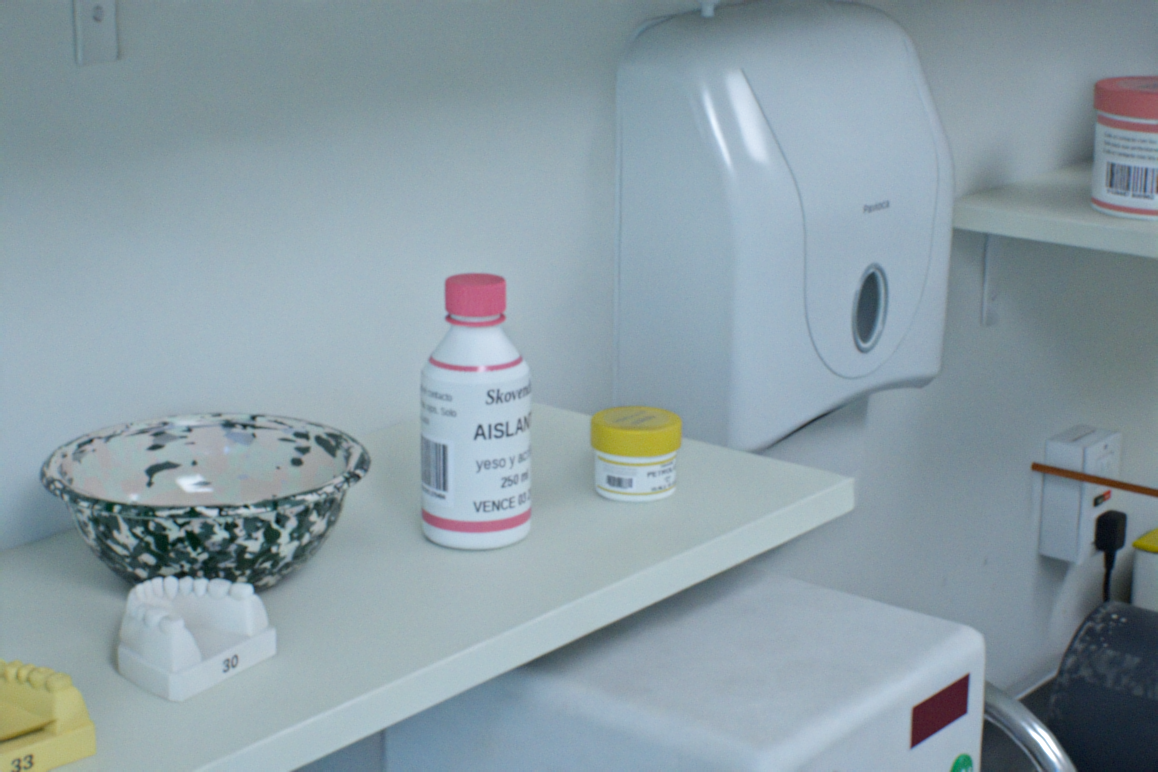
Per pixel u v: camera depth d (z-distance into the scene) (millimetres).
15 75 1105
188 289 1219
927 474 1913
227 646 993
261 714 957
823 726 1103
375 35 1297
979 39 1851
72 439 1125
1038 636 2143
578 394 1509
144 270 1192
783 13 1530
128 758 914
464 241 1390
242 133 1230
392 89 1316
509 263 1428
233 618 1006
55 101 1127
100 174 1158
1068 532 2085
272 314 1272
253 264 1253
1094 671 1871
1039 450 2074
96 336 1174
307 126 1267
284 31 1241
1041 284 2018
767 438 1496
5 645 1028
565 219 1465
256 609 1008
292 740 945
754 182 1446
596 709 1126
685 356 1491
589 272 1495
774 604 1250
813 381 1519
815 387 1522
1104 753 1860
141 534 1041
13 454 1145
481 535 1148
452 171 1370
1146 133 1762
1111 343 2156
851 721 1119
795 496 1242
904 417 1864
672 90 1453
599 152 1481
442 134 1357
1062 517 2085
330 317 1309
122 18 1151
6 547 1152
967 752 1222
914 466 1892
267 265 1262
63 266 1149
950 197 1627
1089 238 1772
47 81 1121
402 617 1065
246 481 1166
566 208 1464
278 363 1282
